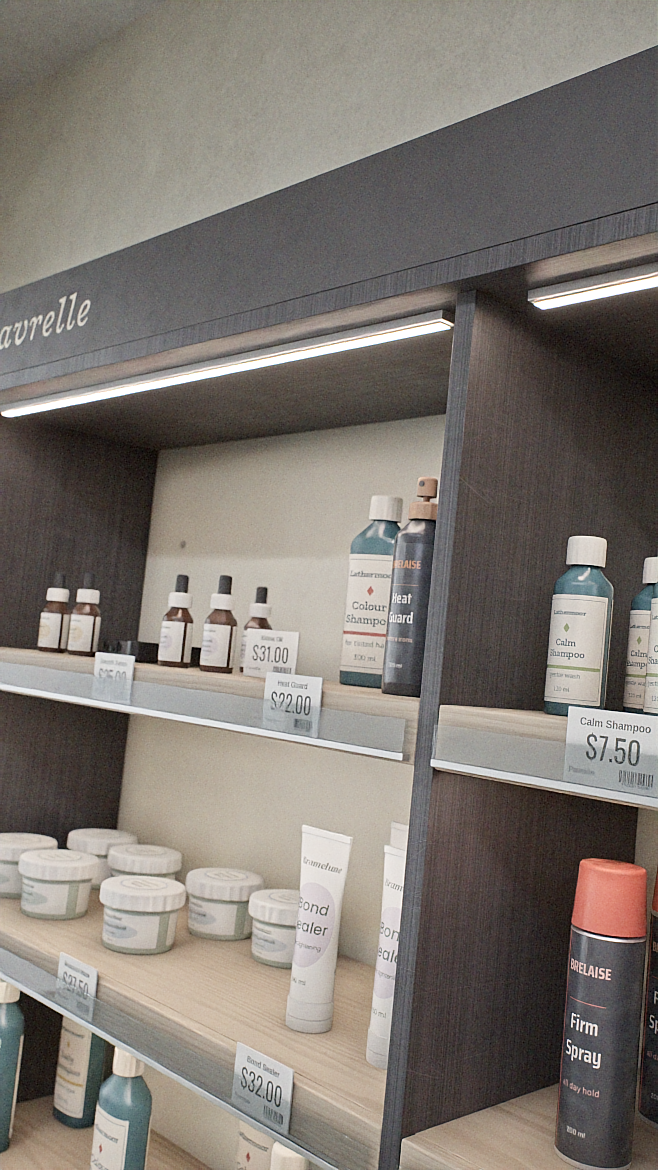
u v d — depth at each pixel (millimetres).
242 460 1386
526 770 687
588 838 879
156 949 1094
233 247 945
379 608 1045
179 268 1002
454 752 730
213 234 969
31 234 1909
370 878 1145
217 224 967
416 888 740
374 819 1150
